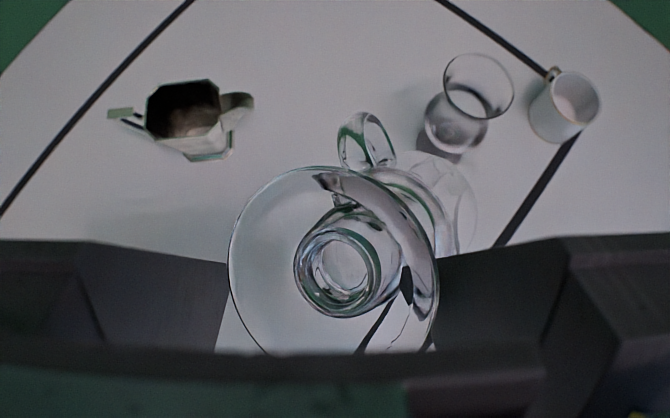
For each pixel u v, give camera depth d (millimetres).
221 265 136
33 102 484
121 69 490
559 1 507
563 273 55
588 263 54
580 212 450
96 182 461
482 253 87
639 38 497
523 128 470
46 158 468
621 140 467
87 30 504
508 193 455
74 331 51
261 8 504
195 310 106
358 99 477
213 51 492
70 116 479
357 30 496
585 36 496
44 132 475
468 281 96
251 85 482
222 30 498
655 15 469
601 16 503
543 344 60
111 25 504
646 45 495
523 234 446
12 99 486
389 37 493
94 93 484
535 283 63
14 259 51
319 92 479
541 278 61
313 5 503
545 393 58
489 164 461
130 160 466
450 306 110
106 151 469
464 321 98
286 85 482
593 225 447
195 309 106
